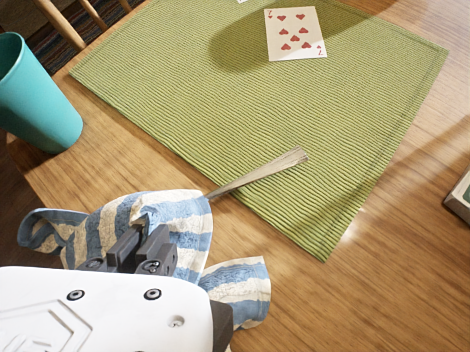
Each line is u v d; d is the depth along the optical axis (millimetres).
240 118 277
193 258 217
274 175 248
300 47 306
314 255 217
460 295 192
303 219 229
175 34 340
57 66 1461
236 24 334
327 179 241
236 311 182
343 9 326
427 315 190
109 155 281
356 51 296
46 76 239
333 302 204
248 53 312
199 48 325
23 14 1790
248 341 200
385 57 288
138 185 263
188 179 260
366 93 272
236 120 277
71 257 214
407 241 214
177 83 306
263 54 309
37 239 266
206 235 223
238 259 217
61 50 1523
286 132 265
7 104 207
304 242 222
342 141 254
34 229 272
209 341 84
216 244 232
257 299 191
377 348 187
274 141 262
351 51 297
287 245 225
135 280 98
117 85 316
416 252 210
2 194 1176
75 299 86
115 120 299
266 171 235
